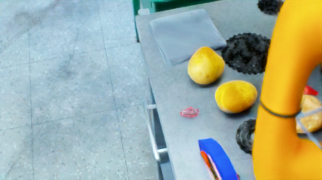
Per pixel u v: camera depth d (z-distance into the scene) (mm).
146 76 2199
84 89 2189
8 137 2060
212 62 971
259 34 1081
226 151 897
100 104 2122
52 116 2108
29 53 2382
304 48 486
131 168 1895
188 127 942
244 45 1018
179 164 891
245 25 1108
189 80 1019
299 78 505
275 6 1137
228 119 944
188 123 948
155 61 1066
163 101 991
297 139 570
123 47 2337
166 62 1058
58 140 2021
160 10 1211
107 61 2288
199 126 941
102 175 1889
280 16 510
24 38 2458
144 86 2161
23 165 1960
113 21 2467
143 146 1955
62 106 2139
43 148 2003
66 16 2533
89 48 2358
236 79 1007
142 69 2230
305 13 478
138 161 1912
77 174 1904
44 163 1955
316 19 473
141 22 1154
